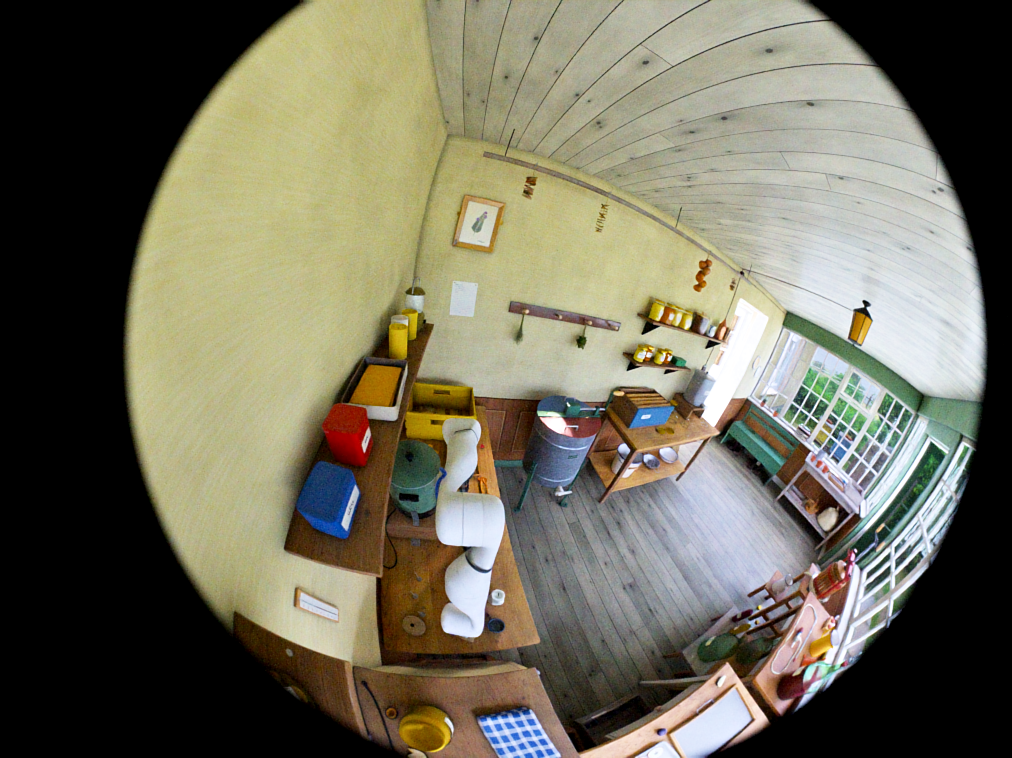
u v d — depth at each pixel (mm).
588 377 1944
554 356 1757
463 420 601
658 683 363
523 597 612
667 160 775
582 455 1499
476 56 325
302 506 184
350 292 480
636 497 2112
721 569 1301
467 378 1617
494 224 1240
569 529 1660
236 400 120
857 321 721
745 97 242
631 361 1836
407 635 322
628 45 235
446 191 1075
